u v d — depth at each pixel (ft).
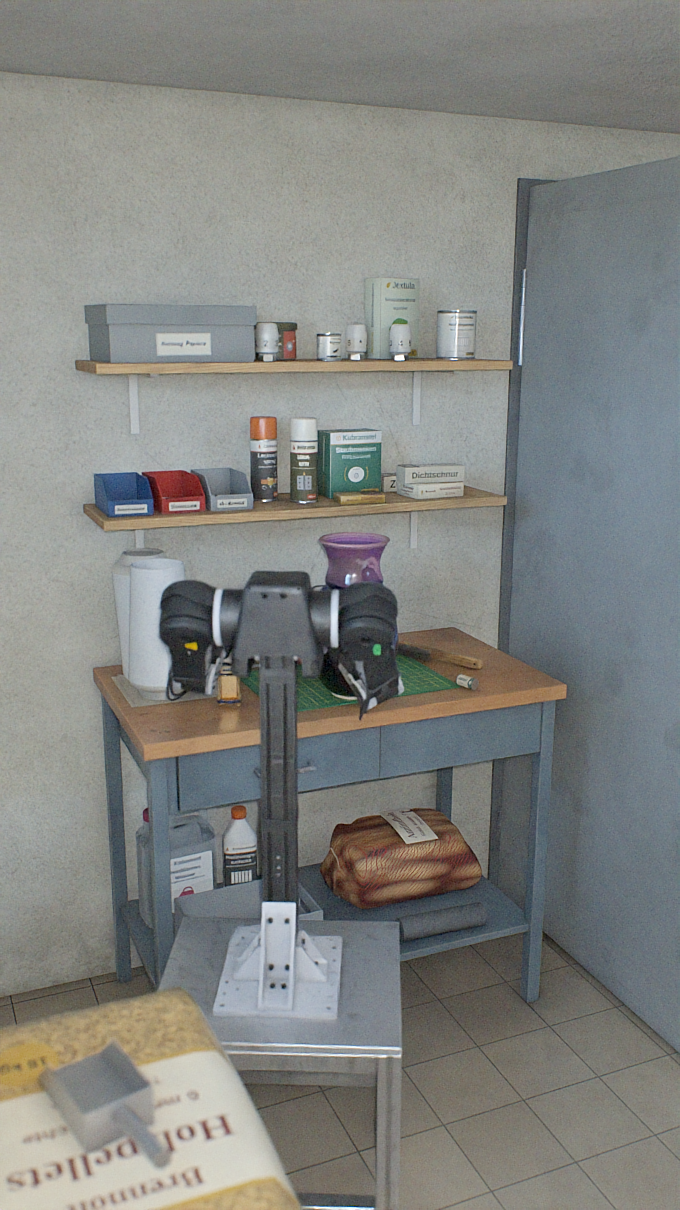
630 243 7.978
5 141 7.553
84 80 7.660
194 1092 4.721
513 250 9.291
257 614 5.905
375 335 8.595
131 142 7.879
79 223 7.868
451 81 7.652
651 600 8.138
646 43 6.602
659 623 8.078
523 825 10.165
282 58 7.026
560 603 9.255
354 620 5.918
